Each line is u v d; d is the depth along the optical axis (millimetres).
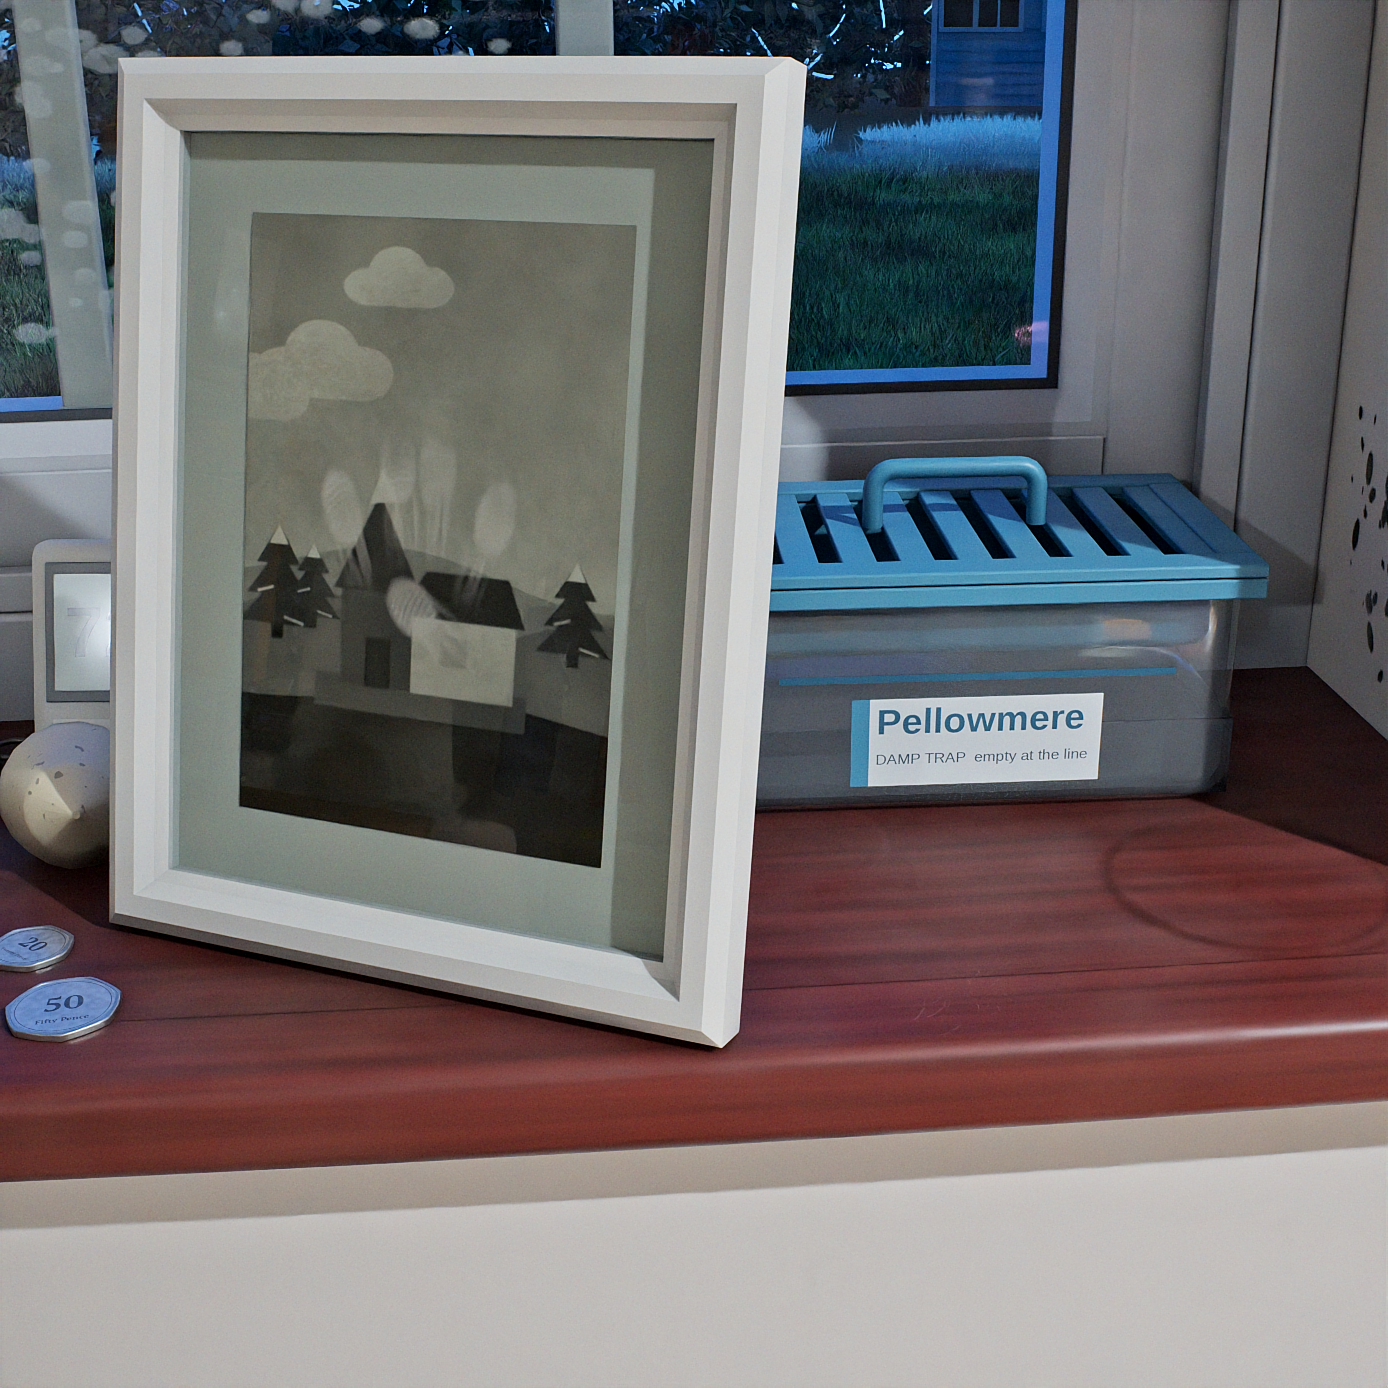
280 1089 405
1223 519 609
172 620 450
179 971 448
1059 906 473
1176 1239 475
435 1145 411
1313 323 585
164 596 448
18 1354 460
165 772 456
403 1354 469
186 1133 405
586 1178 454
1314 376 591
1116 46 562
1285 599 619
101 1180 443
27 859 505
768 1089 413
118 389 439
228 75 416
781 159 376
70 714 542
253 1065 410
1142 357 597
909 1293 475
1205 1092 423
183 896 456
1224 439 599
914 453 603
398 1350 469
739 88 374
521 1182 453
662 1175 455
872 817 523
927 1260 471
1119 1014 425
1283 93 558
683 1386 480
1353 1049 422
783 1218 463
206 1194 447
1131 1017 423
